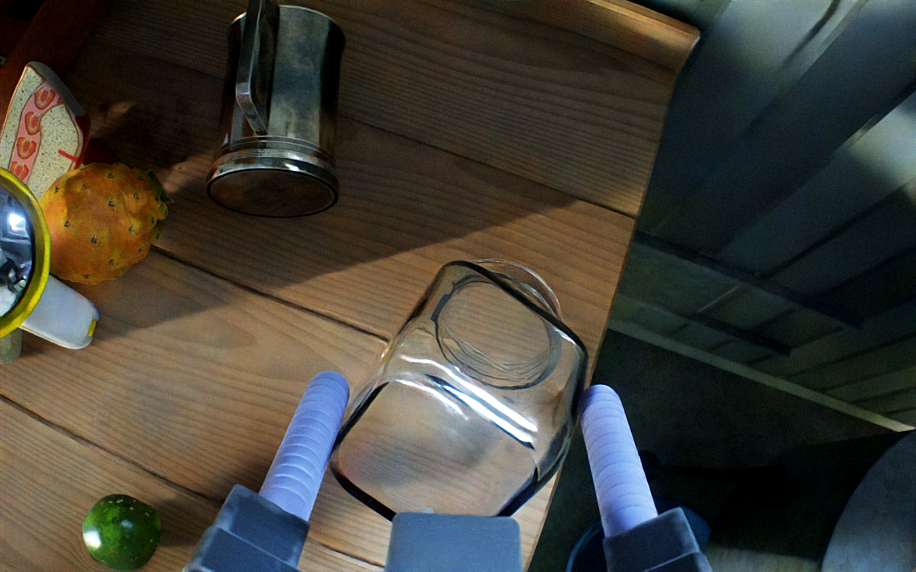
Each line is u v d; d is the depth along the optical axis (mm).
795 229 797
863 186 661
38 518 452
